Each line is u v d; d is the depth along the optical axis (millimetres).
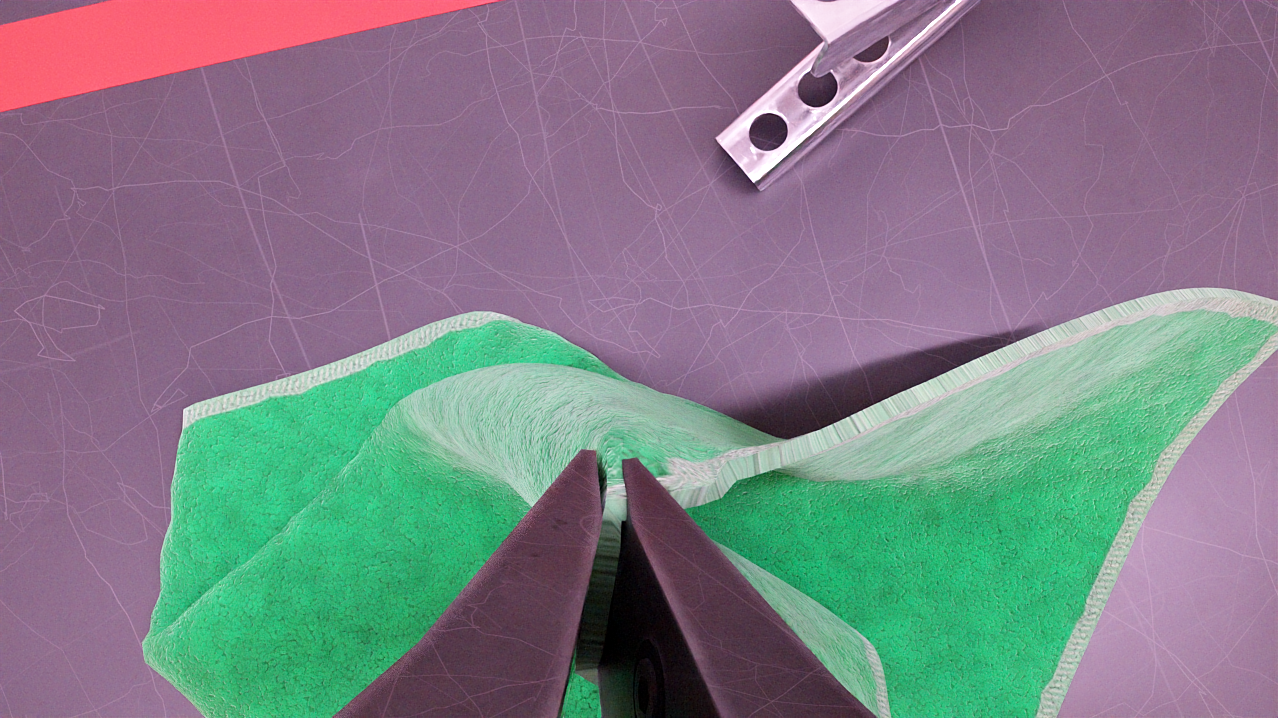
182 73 253
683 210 241
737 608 72
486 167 245
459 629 63
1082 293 234
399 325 239
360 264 242
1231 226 235
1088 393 199
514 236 241
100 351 240
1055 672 215
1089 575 220
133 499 234
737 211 240
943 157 241
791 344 234
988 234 237
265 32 253
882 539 221
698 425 132
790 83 229
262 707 208
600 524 81
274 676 209
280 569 216
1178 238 235
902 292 235
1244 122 240
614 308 237
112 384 239
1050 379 171
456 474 218
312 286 241
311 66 252
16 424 238
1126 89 242
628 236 240
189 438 227
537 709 56
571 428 112
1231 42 243
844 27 170
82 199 247
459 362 227
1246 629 219
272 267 242
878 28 180
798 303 236
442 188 244
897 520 222
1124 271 234
